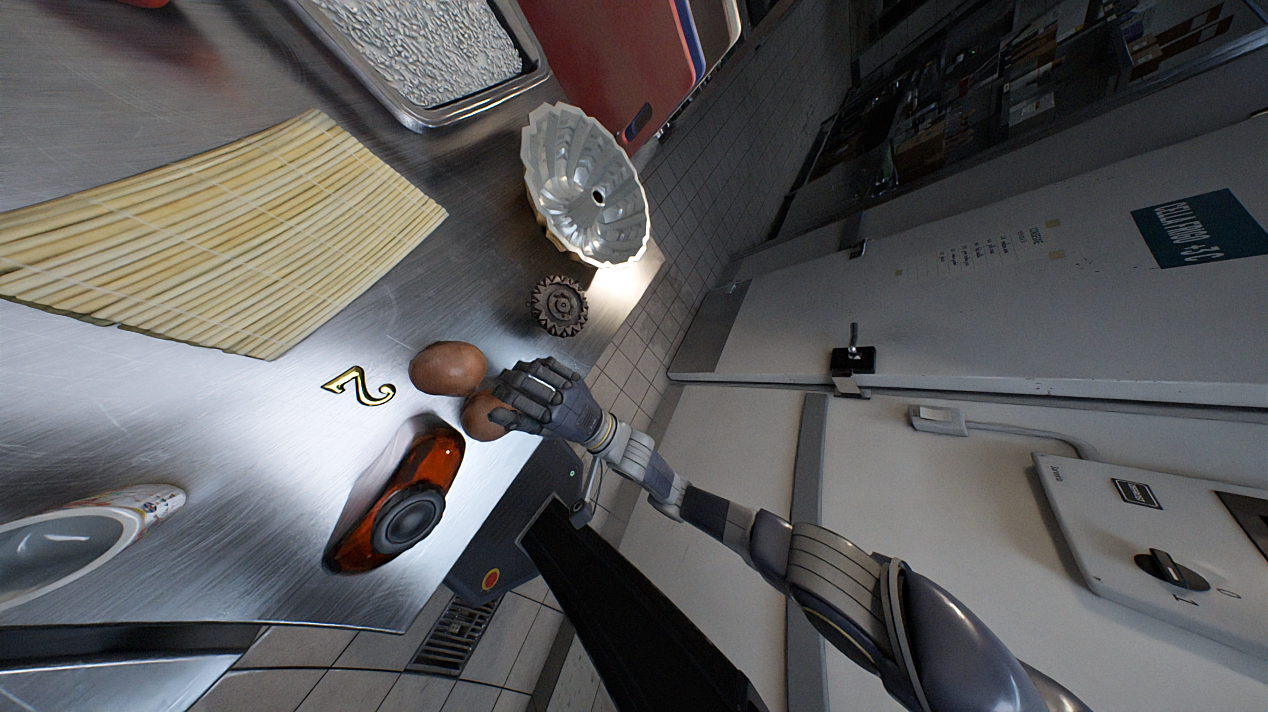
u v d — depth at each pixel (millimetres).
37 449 258
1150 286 997
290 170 321
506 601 1217
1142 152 1394
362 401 327
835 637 392
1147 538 751
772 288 1919
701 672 539
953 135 3588
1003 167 1690
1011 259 1220
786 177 4012
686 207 2392
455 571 910
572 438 350
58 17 288
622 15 591
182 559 279
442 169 406
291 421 306
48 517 225
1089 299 1029
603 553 792
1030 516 853
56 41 285
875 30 7138
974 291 1197
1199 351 876
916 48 5429
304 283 313
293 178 321
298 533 306
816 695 831
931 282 1310
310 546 310
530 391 305
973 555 848
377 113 375
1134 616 745
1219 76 1478
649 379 1887
